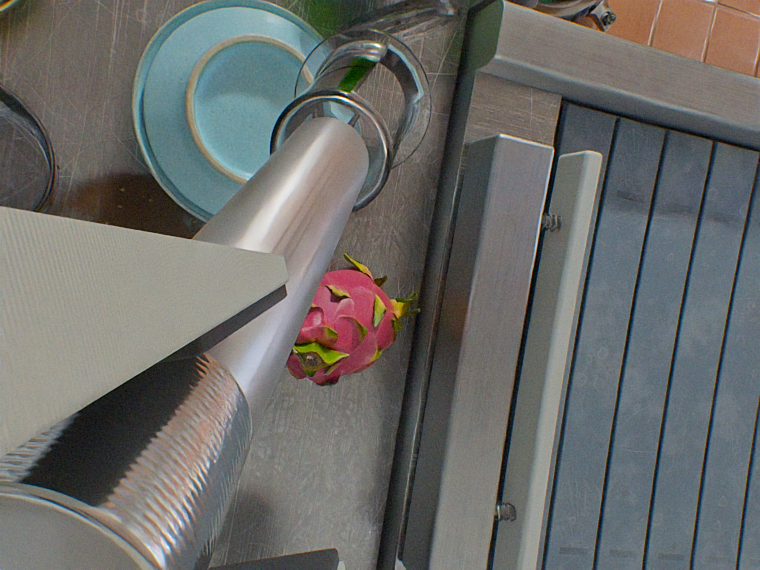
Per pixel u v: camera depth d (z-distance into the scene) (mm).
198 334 50
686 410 594
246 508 483
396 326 457
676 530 599
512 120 511
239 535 482
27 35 415
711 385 602
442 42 510
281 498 491
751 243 605
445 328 488
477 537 476
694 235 589
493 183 461
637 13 1637
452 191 501
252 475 482
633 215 561
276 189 132
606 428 567
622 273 561
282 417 487
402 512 502
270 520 489
